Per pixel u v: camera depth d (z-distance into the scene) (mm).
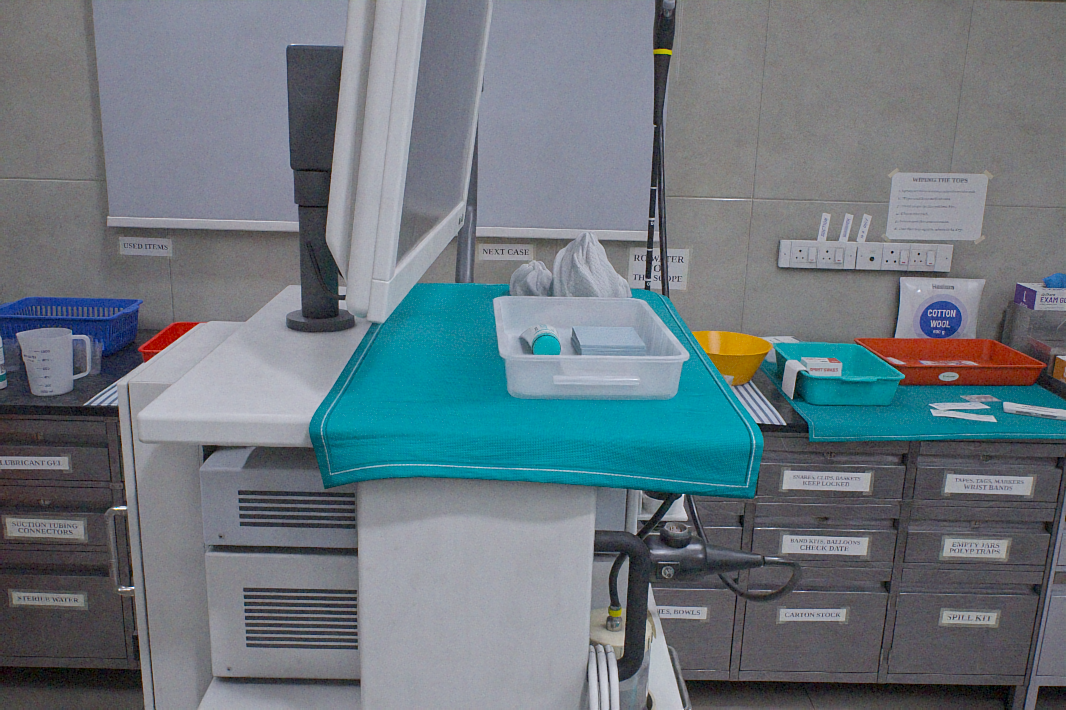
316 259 1112
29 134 2946
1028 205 3036
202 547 1073
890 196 3023
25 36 2873
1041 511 2480
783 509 2470
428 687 882
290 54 1072
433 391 923
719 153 2984
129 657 2559
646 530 933
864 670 2595
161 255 3045
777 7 2875
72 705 2592
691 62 2913
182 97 2865
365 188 812
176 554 1075
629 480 824
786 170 3000
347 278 862
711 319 3120
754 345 2779
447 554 848
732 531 2485
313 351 1054
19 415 2384
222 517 1022
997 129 2974
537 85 2867
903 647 2578
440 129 1047
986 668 2597
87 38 2876
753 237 3053
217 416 848
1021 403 2597
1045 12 2887
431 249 1097
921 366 2694
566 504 837
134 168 2917
